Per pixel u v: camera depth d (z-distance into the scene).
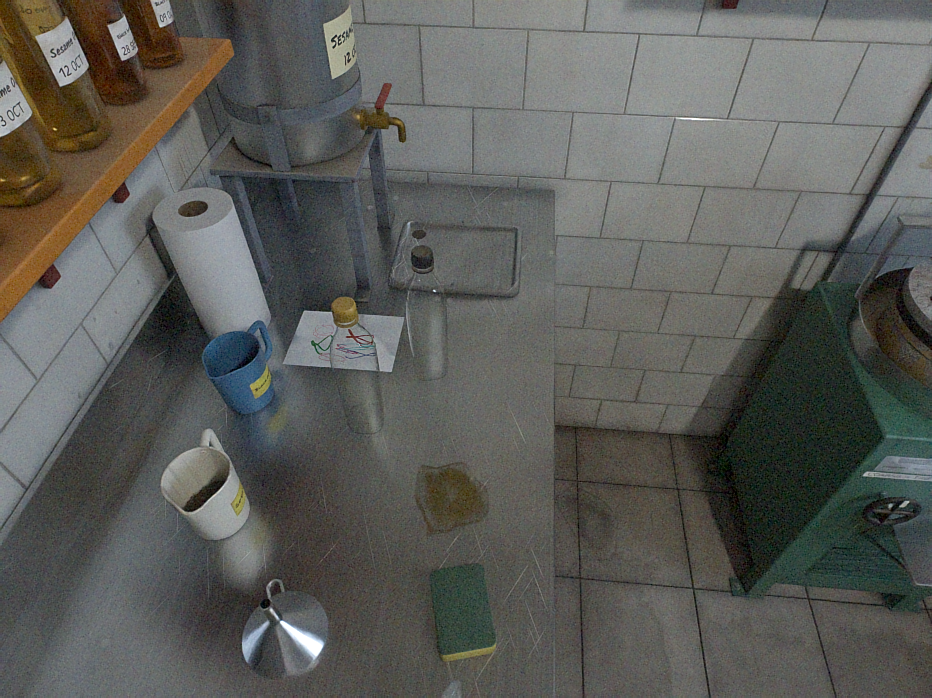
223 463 0.775
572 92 1.181
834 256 1.405
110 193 0.543
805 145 1.217
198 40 0.736
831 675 1.484
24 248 0.464
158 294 0.963
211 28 0.805
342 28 0.848
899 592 1.506
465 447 0.878
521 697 0.662
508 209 1.279
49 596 0.733
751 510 1.600
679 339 1.645
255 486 0.834
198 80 0.675
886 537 1.316
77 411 0.810
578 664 1.498
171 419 0.910
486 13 1.091
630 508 1.783
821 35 1.069
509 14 1.089
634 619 1.571
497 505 0.816
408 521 0.800
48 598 0.731
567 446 1.928
